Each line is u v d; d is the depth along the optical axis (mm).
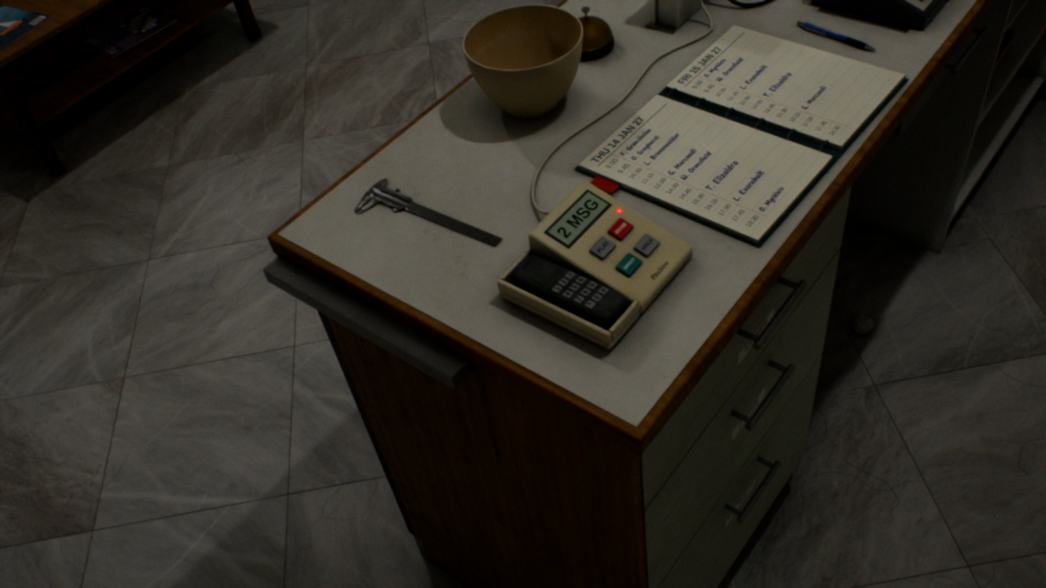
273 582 1981
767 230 1200
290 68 3395
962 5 1504
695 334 1107
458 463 1467
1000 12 1891
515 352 1124
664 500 1253
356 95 3218
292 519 2082
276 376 2379
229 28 3658
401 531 2026
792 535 1903
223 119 3222
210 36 3633
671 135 1355
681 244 1178
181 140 3167
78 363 2503
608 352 1105
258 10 3727
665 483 1228
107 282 2714
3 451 2325
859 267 2378
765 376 1417
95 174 3094
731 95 1400
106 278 2726
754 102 1381
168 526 2111
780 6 1570
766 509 1810
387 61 3343
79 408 2391
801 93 1382
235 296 2603
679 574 1472
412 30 3467
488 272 1224
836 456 2014
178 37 3661
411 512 1815
